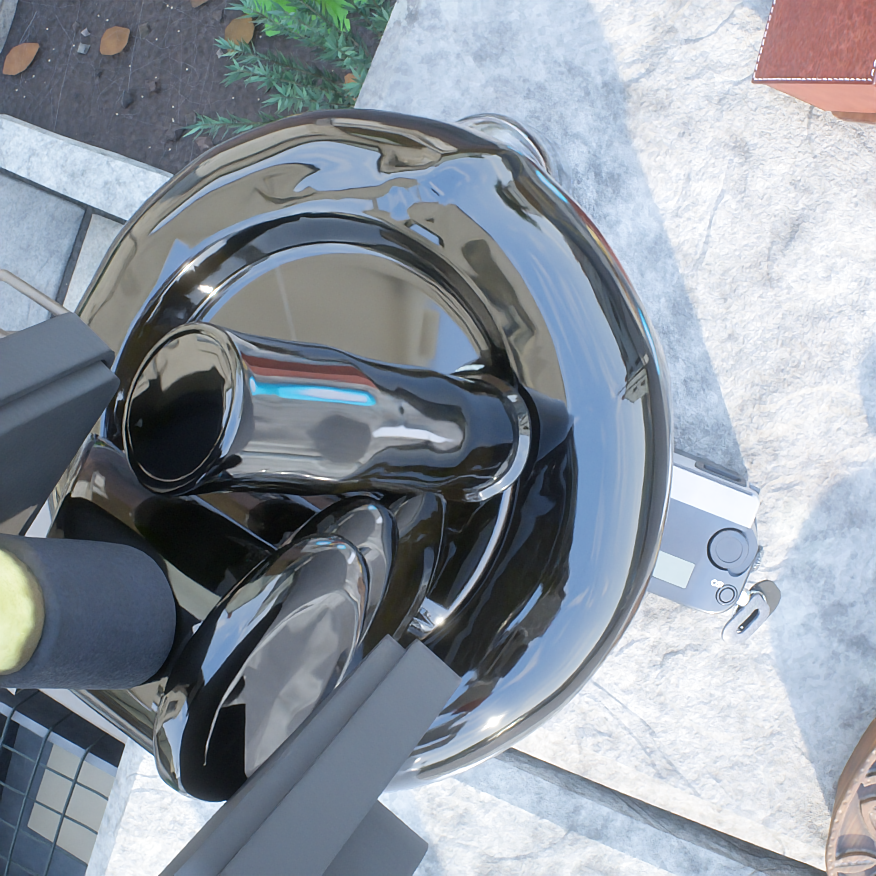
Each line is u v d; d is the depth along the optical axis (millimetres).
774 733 459
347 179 181
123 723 111
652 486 170
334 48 998
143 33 1357
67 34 1384
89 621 95
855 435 436
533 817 485
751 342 439
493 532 170
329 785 86
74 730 1270
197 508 117
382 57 456
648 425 169
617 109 436
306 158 184
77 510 114
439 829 493
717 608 381
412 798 493
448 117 449
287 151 186
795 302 434
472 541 171
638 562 170
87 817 1629
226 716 108
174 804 515
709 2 423
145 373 113
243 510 134
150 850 522
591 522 167
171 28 1350
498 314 173
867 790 422
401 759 92
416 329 186
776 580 450
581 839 482
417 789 492
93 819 1627
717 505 375
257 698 111
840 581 445
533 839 486
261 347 113
